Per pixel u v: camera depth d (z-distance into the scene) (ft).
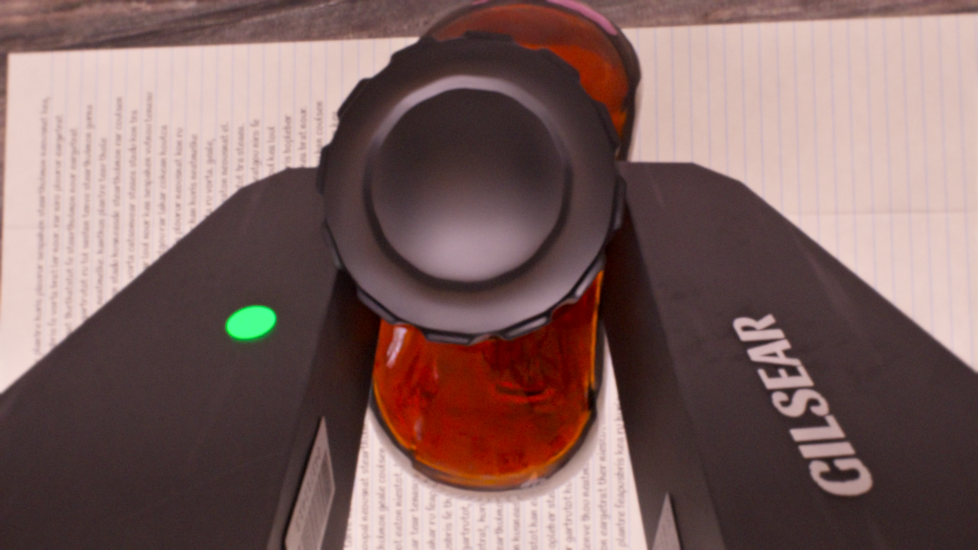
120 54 1.005
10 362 0.994
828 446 0.195
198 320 0.239
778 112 0.918
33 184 1.006
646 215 0.283
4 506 0.185
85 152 1.001
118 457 0.196
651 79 0.935
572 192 0.236
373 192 0.244
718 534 0.178
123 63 1.004
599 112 0.240
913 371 0.218
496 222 0.234
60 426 0.205
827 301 0.243
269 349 0.228
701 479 0.192
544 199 0.237
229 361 0.224
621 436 0.913
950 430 0.200
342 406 0.264
